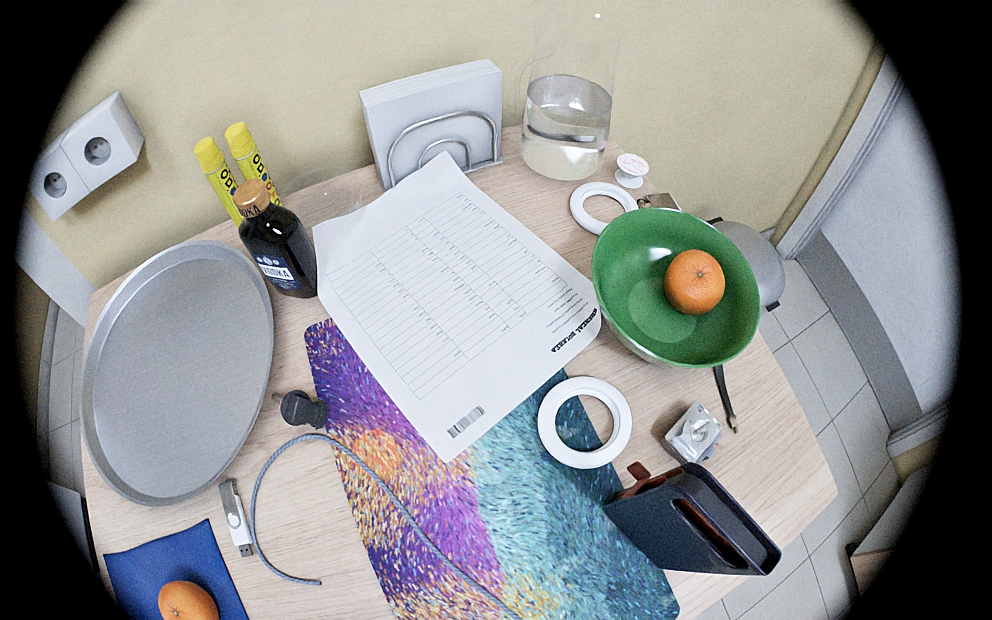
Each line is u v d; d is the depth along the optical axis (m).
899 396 0.942
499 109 0.450
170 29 0.260
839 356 1.166
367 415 0.356
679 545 0.219
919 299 0.807
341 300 0.416
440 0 0.379
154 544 0.274
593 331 0.396
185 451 0.330
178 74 0.308
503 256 0.438
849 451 0.987
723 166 0.877
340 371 0.376
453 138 0.452
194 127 0.371
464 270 0.429
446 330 0.396
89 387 0.348
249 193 0.306
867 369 1.103
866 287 1.048
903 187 0.766
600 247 0.380
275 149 0.455
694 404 0.340
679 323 0.395
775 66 0.624
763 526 0.295
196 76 0.323
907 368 0.897
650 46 0.523
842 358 1.161
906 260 0.836
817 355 1.173
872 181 0.891
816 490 0.304
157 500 0.292
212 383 0.368
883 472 0.921
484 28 0.430
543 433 0.337
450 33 0.421
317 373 0.375
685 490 0.178
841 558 0.802
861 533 0.828
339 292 0.422
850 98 0.804
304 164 0.494
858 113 0.801
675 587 0.277
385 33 0.391
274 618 0.259
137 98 0.296
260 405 0.353
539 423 0.342
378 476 0.330
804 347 1.191
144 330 0.397
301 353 0.389
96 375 0.363
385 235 0.457
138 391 0.358
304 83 0.401
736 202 1.061
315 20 0.342
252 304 0.414
